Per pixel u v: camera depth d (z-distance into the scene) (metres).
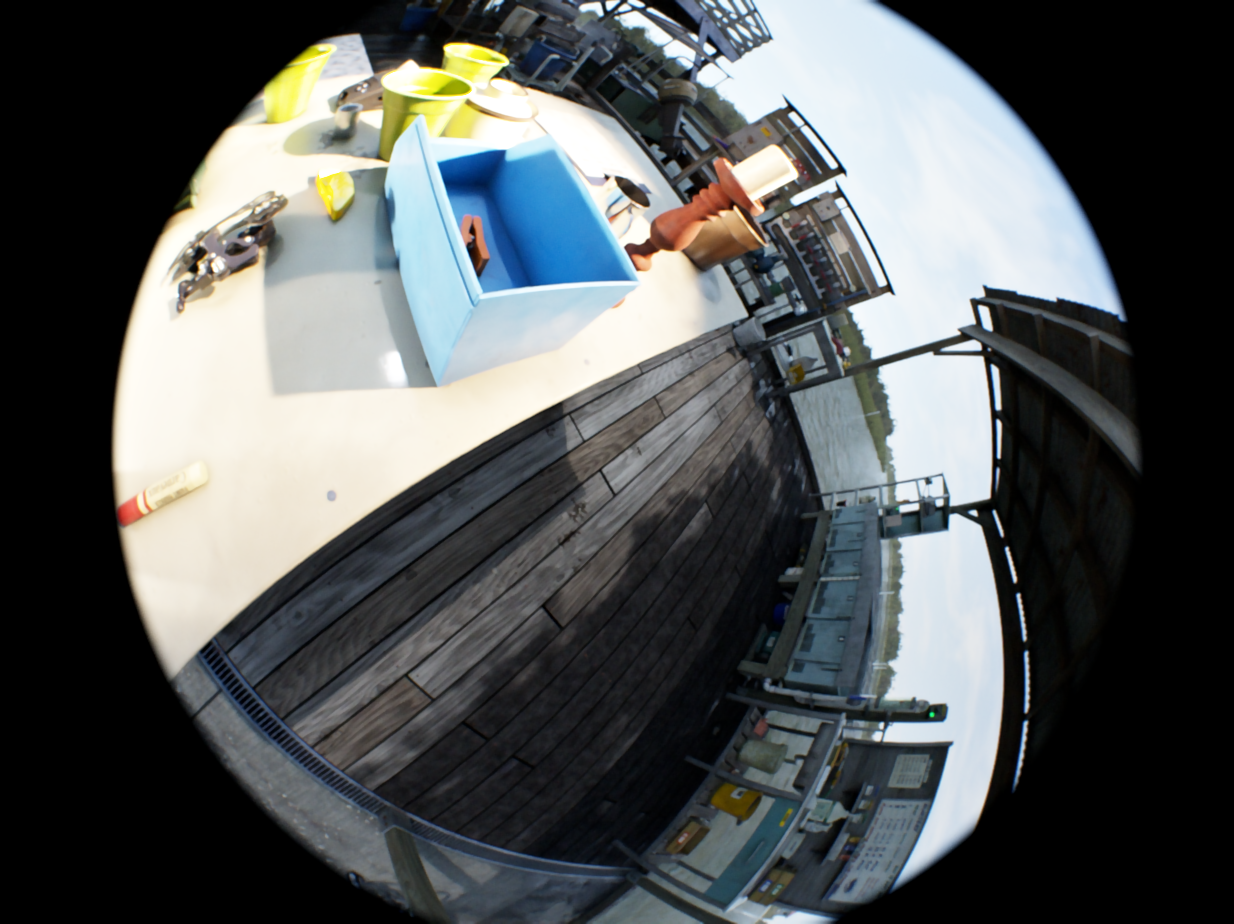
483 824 0.540
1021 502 1.238
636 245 0.318
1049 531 0.729
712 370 2.287
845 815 0.555
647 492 1.576
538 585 1.095
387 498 0.187
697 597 1.692
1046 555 0.720
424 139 0.109
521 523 1.107
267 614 0.400
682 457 1.822
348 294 0.173
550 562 1.151
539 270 0.285
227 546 0.081
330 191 0.133
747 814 0.909
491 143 0.214
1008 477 1.539
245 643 0.291
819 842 0.519
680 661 1.503
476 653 0.864
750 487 2.355
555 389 0.309
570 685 1.061
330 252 0.155
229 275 0.075
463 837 0.444
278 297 0.123
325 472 0.154
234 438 0.098
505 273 0.283
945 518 2.171
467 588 0.914
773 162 0.177
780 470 2.874
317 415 0.154
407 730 0.586
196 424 0.067
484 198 0.273
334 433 0.163
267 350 0.120
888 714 0.931
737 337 2.722
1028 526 1.043
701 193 0.237
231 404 0.096
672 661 1.464
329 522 0.150
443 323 0.173
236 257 0.070
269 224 0.087
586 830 0.789
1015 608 0.927
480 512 1.064
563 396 0.314
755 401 2.744
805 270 2.396
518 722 0.865
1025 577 0.996
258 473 0.112
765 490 2.543
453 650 0.814
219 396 0.086
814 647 1.644
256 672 0.279
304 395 0.146
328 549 0.622
